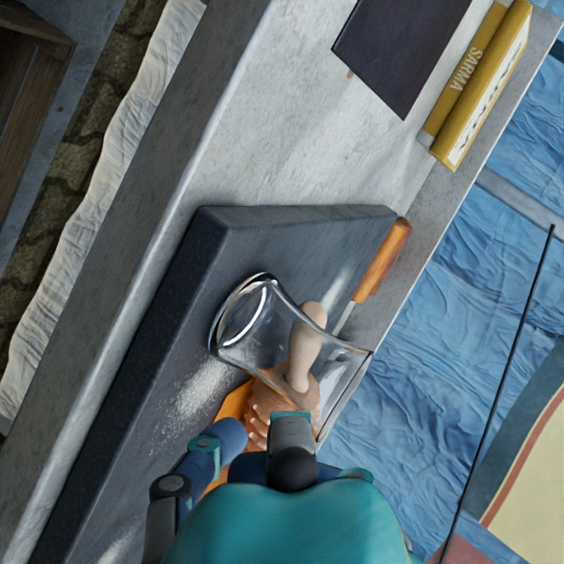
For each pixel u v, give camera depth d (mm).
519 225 1120
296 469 146
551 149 1099
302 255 410
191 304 282
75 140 1280
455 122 641
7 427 1036
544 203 1101
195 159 259
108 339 271
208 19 255
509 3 635
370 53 380
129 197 265
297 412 193
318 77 330
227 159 284
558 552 1008
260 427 449
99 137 1348
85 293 272
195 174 263
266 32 254
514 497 1032
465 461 1140
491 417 1034
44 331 1355
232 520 130
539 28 831
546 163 1096
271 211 351
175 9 1261
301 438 163
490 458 1047
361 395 1178
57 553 303
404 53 445
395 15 383
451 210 863
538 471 1027
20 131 799
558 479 1019
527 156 1106
